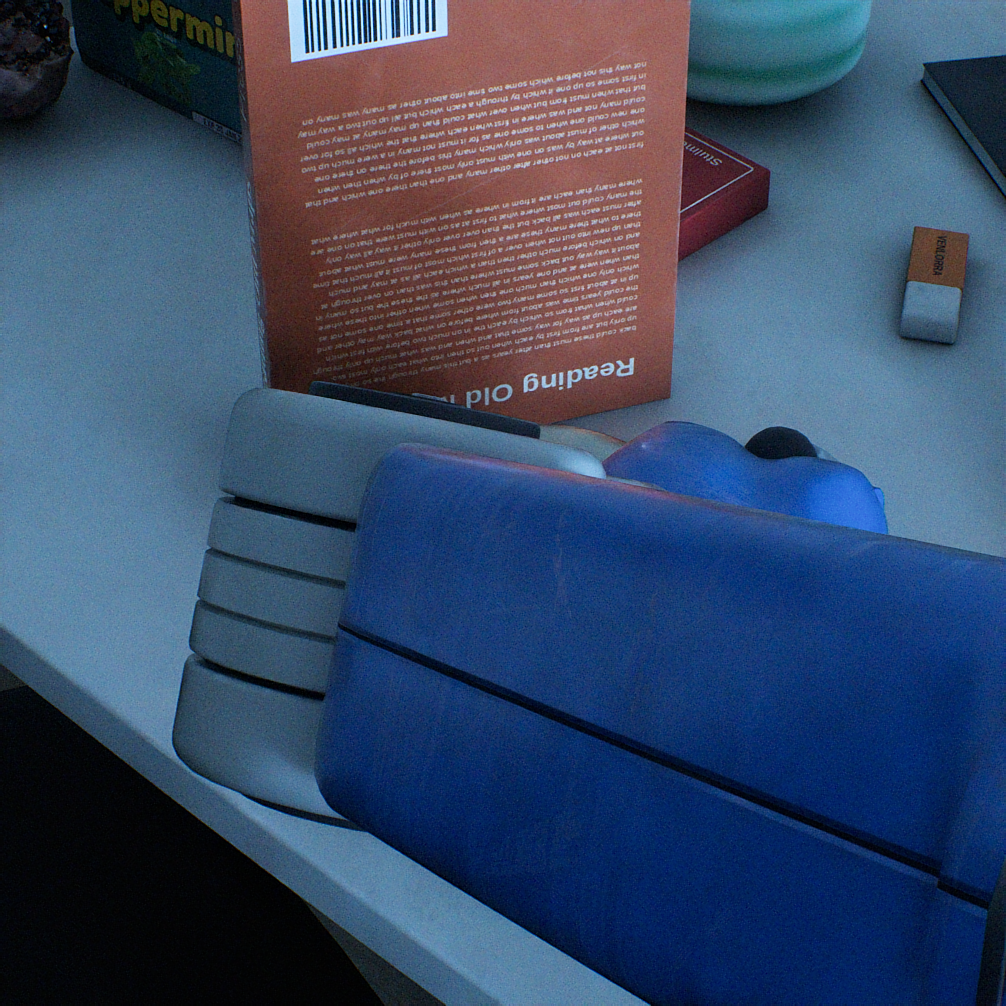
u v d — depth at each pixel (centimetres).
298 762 38.7
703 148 92.9
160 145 96.8
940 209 93.2
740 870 24.4
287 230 73.6
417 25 70.1
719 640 25.6
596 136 75.1
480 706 30.8
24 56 95.8
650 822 26.3
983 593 21.9
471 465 33.6
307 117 71.0
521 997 64.0
